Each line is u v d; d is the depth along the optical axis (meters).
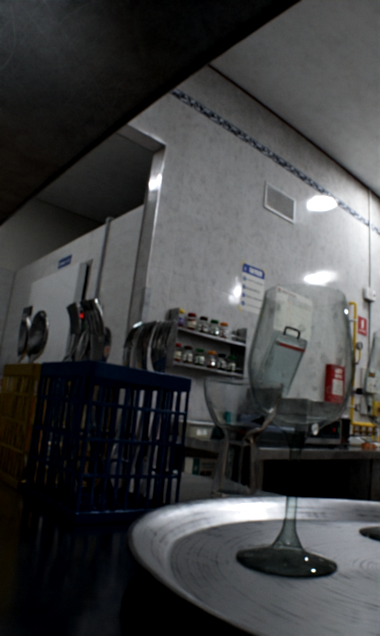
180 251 2.523
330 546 0.333
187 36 0.325
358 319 3.752
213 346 2.615
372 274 4.019
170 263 2.467
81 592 0.215
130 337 0.492
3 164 0.540
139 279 2.407
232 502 0.417
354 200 3.950
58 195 4.978
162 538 0.297
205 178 2.716
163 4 0.297
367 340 3.829
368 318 3.880
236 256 2.824
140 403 2.245
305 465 2.784
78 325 0.439
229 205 2.832
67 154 0.509
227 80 2.962
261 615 0.197
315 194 3.521
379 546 0.339
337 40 2.523
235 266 2.809
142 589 0.230
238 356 2.698
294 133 3.428
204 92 2.795
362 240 3.962
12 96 0.409
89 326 0.398
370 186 4.132
